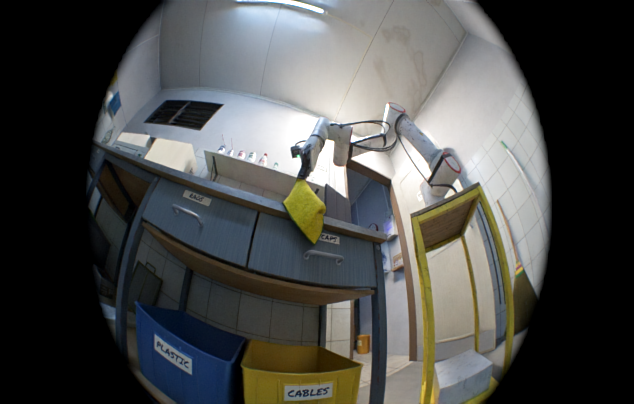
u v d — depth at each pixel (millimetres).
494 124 535
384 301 416
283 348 562
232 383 211
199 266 392
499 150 524
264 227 387
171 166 565
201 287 623
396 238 1905
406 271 1409
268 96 1804
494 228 221
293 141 1537
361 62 1408
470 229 731
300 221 397
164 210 265
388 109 693
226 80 1511
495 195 600
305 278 365
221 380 176
